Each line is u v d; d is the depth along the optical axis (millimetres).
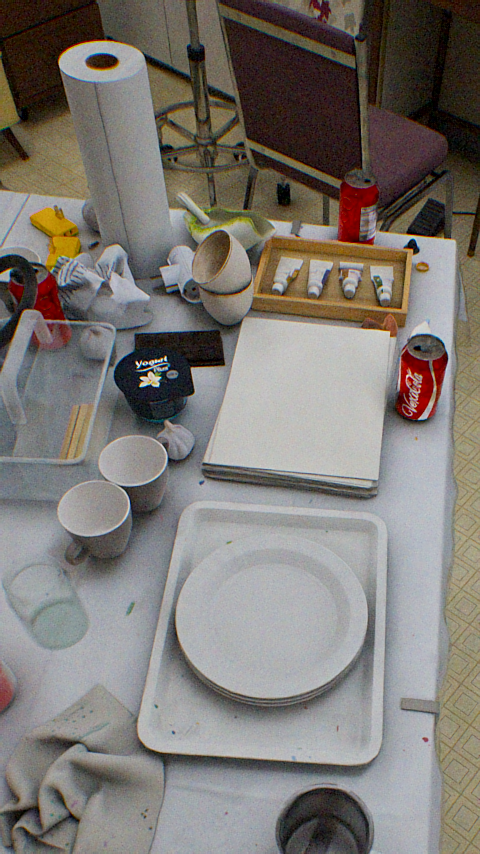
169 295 1182
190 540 928
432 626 898
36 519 950
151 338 1106
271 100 1696
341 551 941
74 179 2581
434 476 1017
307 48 1522
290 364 1079
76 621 878
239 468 980
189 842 756
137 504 929
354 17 2166
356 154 1676
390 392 1095
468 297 2358
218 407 1064
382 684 833
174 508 969
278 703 814
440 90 2678
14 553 923
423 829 774
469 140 2733
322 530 955
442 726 1618
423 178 1940
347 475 978
